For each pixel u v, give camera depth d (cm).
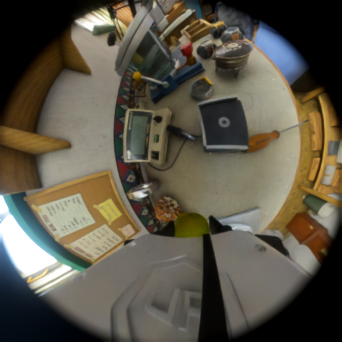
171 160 20.6
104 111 10.8
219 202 13.4
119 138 20.4
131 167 26.7
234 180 9.8
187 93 8.7
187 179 18.8
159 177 26.8
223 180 11.9
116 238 13.4
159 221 39.7
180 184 21.0
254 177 6.0
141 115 13.0
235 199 10.0
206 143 7.7
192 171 17.1
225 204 12.1
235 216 9.3
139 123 14.1
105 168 16.7
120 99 13.9
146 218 31.0
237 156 8.3
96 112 8.3
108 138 16.2
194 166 16.3
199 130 12.2
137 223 25.5
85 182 9.6
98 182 13.7
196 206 18.9
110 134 16.5
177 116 14.0
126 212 21.0
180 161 18.6
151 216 33.2
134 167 28.1
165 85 7.3
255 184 5.9
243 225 6.5
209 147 7.2
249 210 6.7
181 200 22.6
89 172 11.3
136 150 17.9
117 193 19.3
